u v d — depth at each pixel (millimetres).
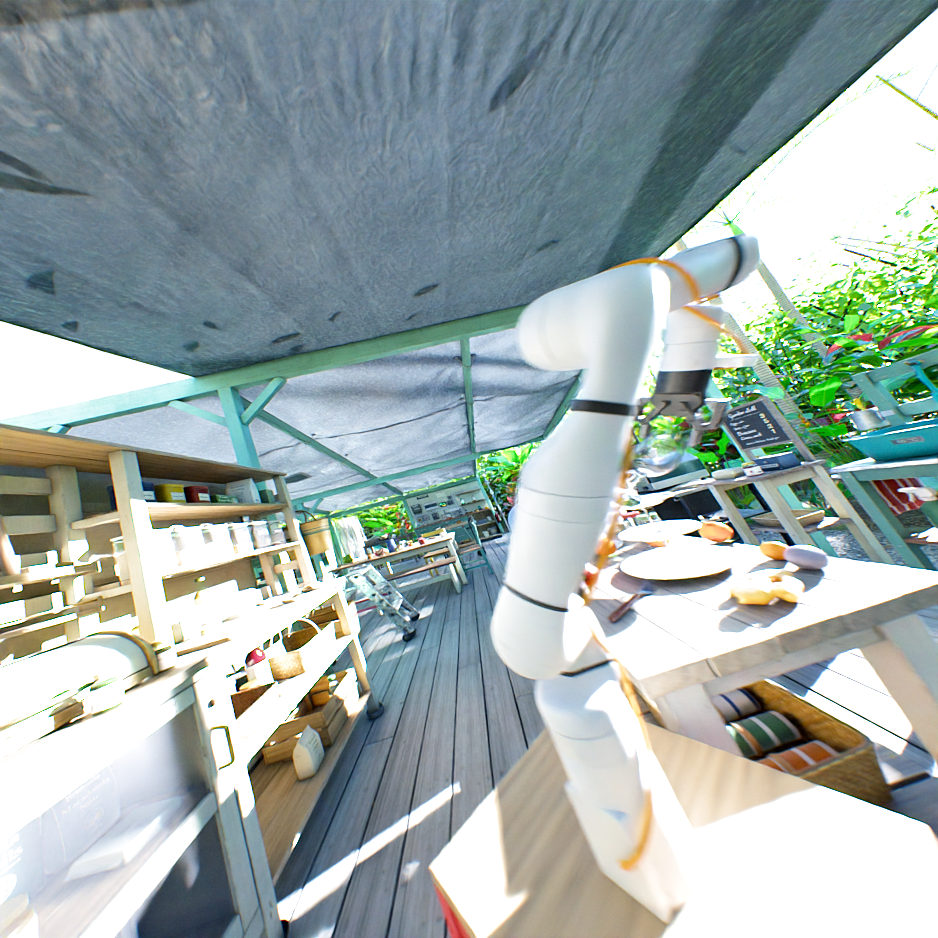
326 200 1012
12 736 531
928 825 507
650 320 226
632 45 789
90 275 1073
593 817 288
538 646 290
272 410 2772
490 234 1382
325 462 4263
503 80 791
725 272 352
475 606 2770
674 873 262
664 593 653
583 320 225
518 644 302
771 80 1008
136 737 638
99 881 574
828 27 885
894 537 1181
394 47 677
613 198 1365
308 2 586
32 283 1045
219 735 790
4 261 945
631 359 229
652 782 278
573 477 252
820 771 540
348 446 3947
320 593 1449
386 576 3497
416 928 697
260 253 1180
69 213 853
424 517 7252
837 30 900
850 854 261
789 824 291
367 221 1139
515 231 1402
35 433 783
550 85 832
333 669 2211
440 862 336
